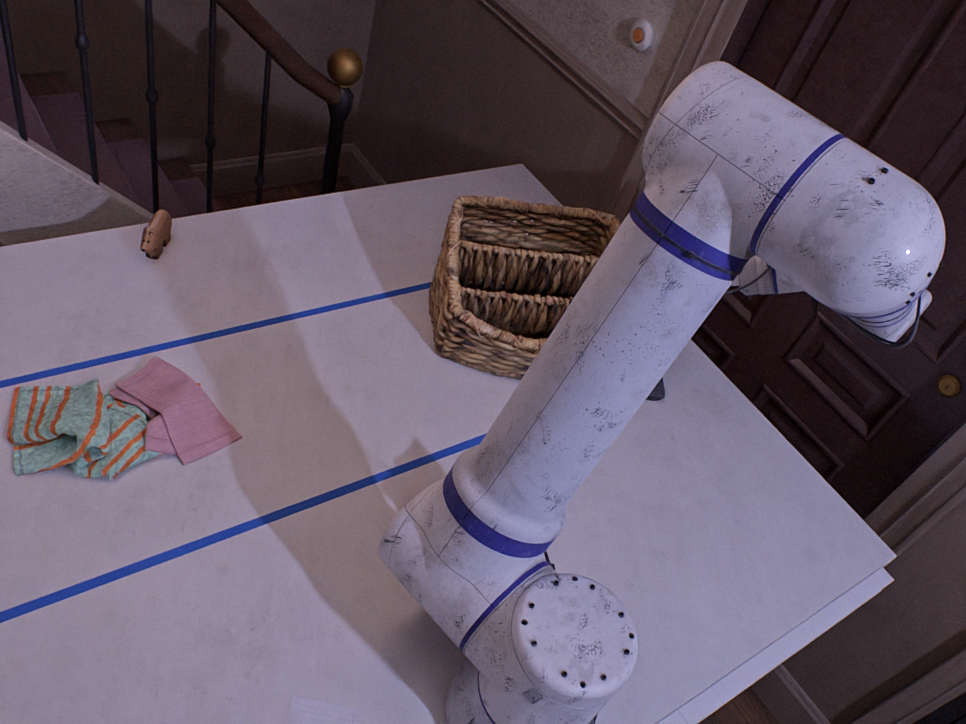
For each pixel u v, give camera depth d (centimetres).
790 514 155.6
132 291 153.1
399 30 274.3
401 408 149.8
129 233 163.4
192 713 105.8
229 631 114.3
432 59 263.2
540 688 92.4
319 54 284.3
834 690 196.3
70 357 139.4
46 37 230.2
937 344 160.9
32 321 142.6
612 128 207.4
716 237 78.2
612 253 84.7
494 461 95.6
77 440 122.0
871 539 156.3
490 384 159.5
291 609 118.8
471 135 257.0
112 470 123.8
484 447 98.0
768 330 192.2
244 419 139.6
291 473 134.6
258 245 170.4
